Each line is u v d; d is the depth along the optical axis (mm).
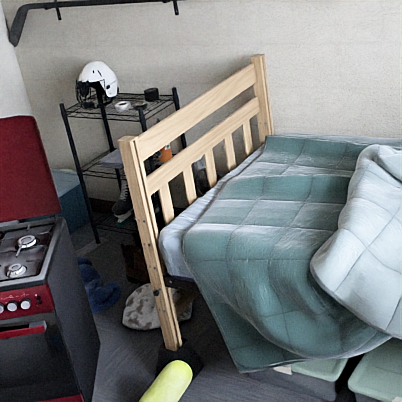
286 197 2480
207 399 2569
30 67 3945
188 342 2676
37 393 2471
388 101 2817
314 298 2061
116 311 3203
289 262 2102
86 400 2559
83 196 4038
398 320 1882
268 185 2547
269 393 2543
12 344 2366
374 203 2121
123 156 2293
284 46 2964
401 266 1930
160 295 2538
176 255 2375
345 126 2984
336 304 2052
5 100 3943
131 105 3641
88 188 4172
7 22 3874
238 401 2532
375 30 2706
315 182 2472
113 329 3077
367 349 2010
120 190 3959
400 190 2195
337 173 2593
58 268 2461
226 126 2826
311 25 2848
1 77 3898
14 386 2452
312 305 2076
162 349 2652
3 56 3892
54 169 4174
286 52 2973
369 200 2136
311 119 3063
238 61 3133
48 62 3841
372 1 2658
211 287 2348
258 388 2576
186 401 2578
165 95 3439
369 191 2187
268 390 2558
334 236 2157
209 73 3256
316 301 2063
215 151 3466
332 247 2008
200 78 3300
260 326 2214
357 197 2171
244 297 2223
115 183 4011
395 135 2872
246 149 3009
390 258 1980
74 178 4003
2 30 3863
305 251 2112
